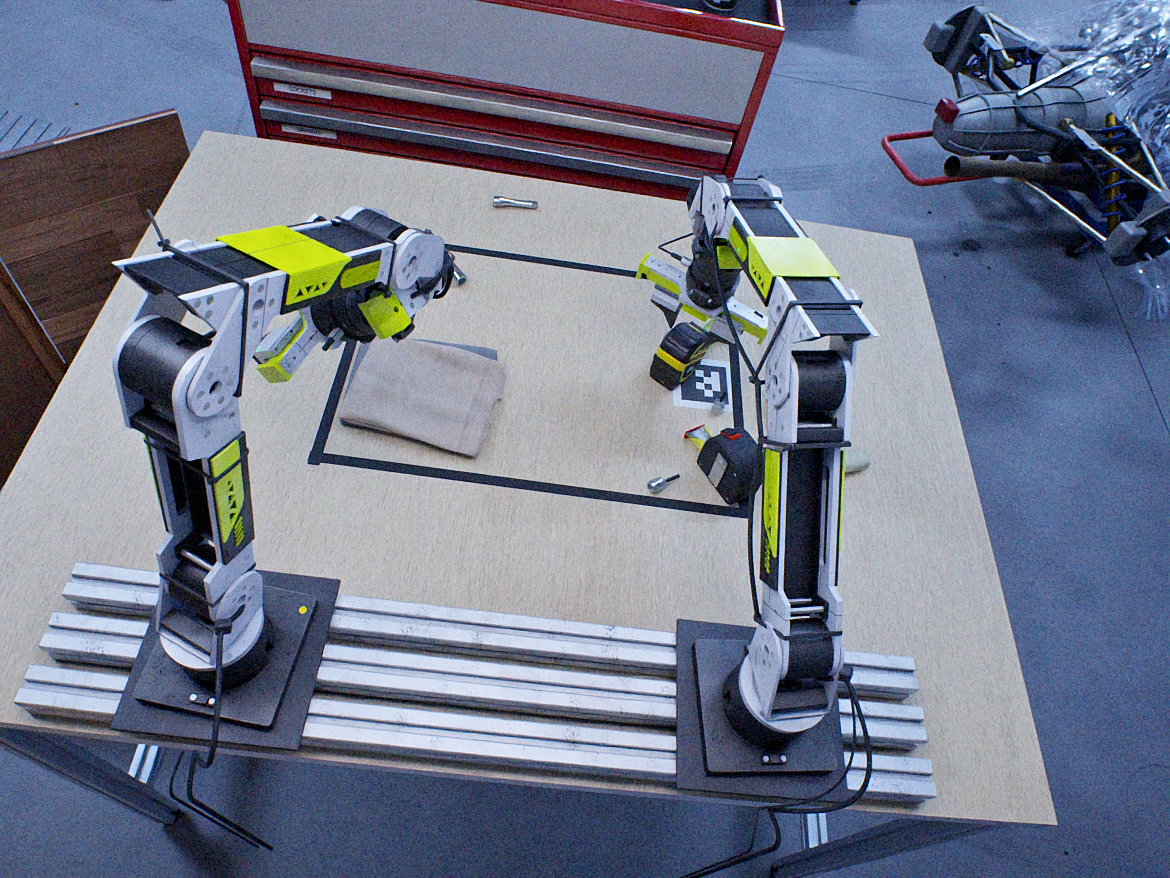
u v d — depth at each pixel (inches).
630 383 45.54
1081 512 87.72
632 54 51.36
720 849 63.18
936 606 40.07
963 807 34.53
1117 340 105.25
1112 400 98.56
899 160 102.73
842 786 32.58
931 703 37.09
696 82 52.60
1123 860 66.73
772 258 29.25
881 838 46.89
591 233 52.28
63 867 56.15
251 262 22.12
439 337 45.51
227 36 116.34
